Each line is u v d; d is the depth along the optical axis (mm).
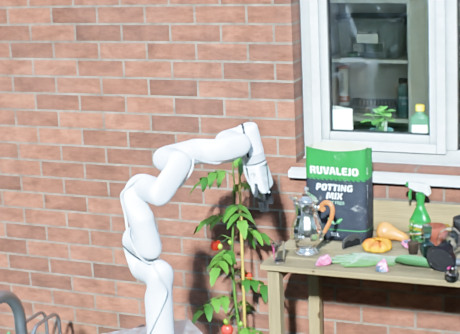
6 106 4961
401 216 4310
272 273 4037
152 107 4676
